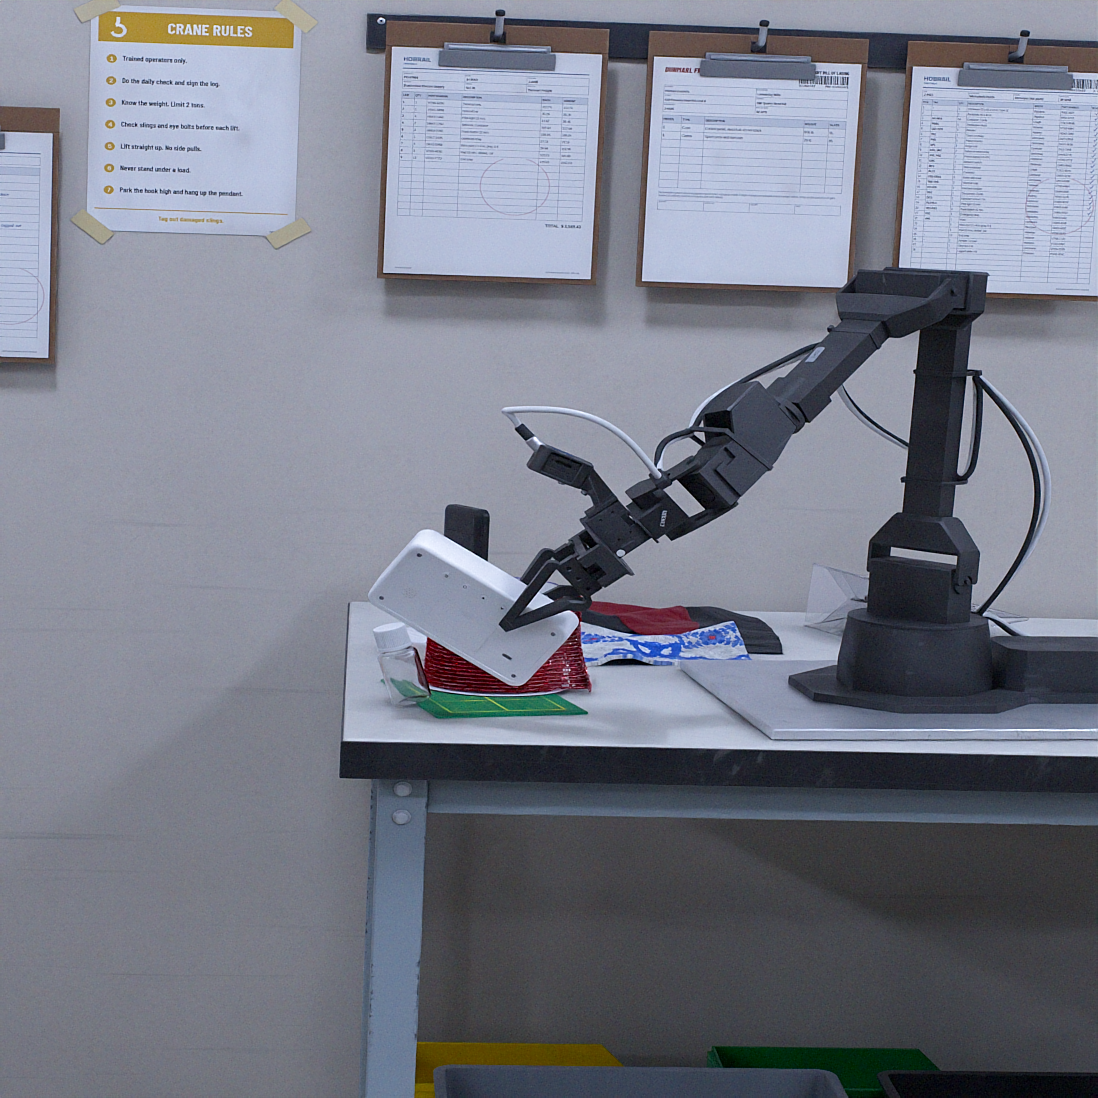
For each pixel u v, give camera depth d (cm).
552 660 244.7
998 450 303.1
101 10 288.9
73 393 295.6
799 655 271.4
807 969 311.8
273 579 300.4
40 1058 307.8
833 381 229.5
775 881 309.8
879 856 310.1
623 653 261.9
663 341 298.7
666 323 298.4
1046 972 313.7
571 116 290.1
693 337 298.8
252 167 292.7
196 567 299.6
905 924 311.6
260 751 303.5
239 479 298.3
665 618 282.9
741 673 254.0
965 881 311.2
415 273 291.8
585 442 300.0
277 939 307.3
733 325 298.9
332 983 308.5
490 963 309.3
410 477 299.4
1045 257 295.9
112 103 290.6
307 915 307.0
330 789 304.7
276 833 305.2
